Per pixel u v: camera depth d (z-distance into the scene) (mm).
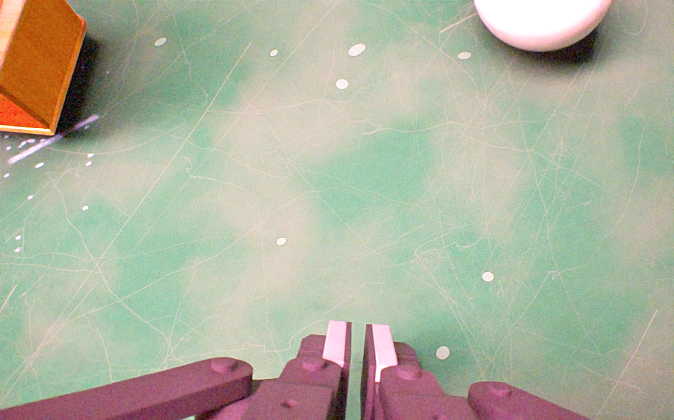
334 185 201
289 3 224
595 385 179
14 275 193
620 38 218
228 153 205
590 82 212
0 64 153
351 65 215
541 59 215
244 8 224
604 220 196
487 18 193
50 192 202
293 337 186
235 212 199
